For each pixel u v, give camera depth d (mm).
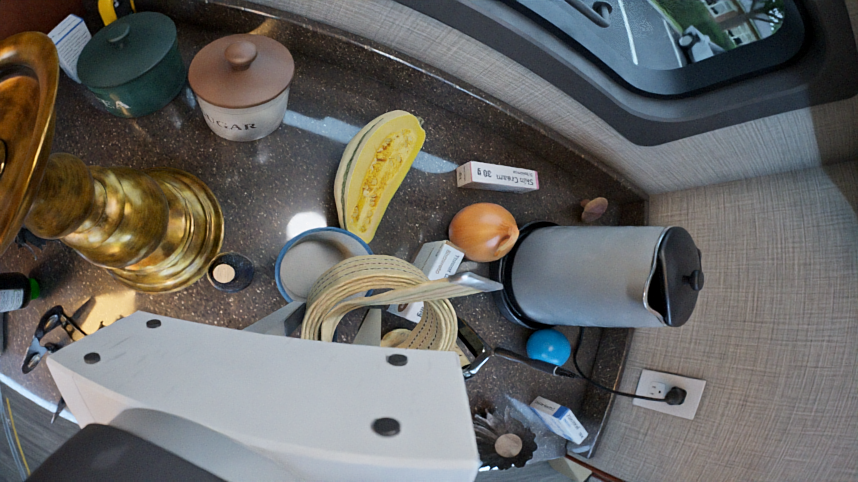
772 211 313
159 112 272
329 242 329
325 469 53
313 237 295
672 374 391
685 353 386
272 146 326
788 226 284
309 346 98
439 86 371
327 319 166
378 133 307
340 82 363
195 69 212
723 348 333
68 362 57
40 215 87
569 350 404
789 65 155
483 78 360
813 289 227
